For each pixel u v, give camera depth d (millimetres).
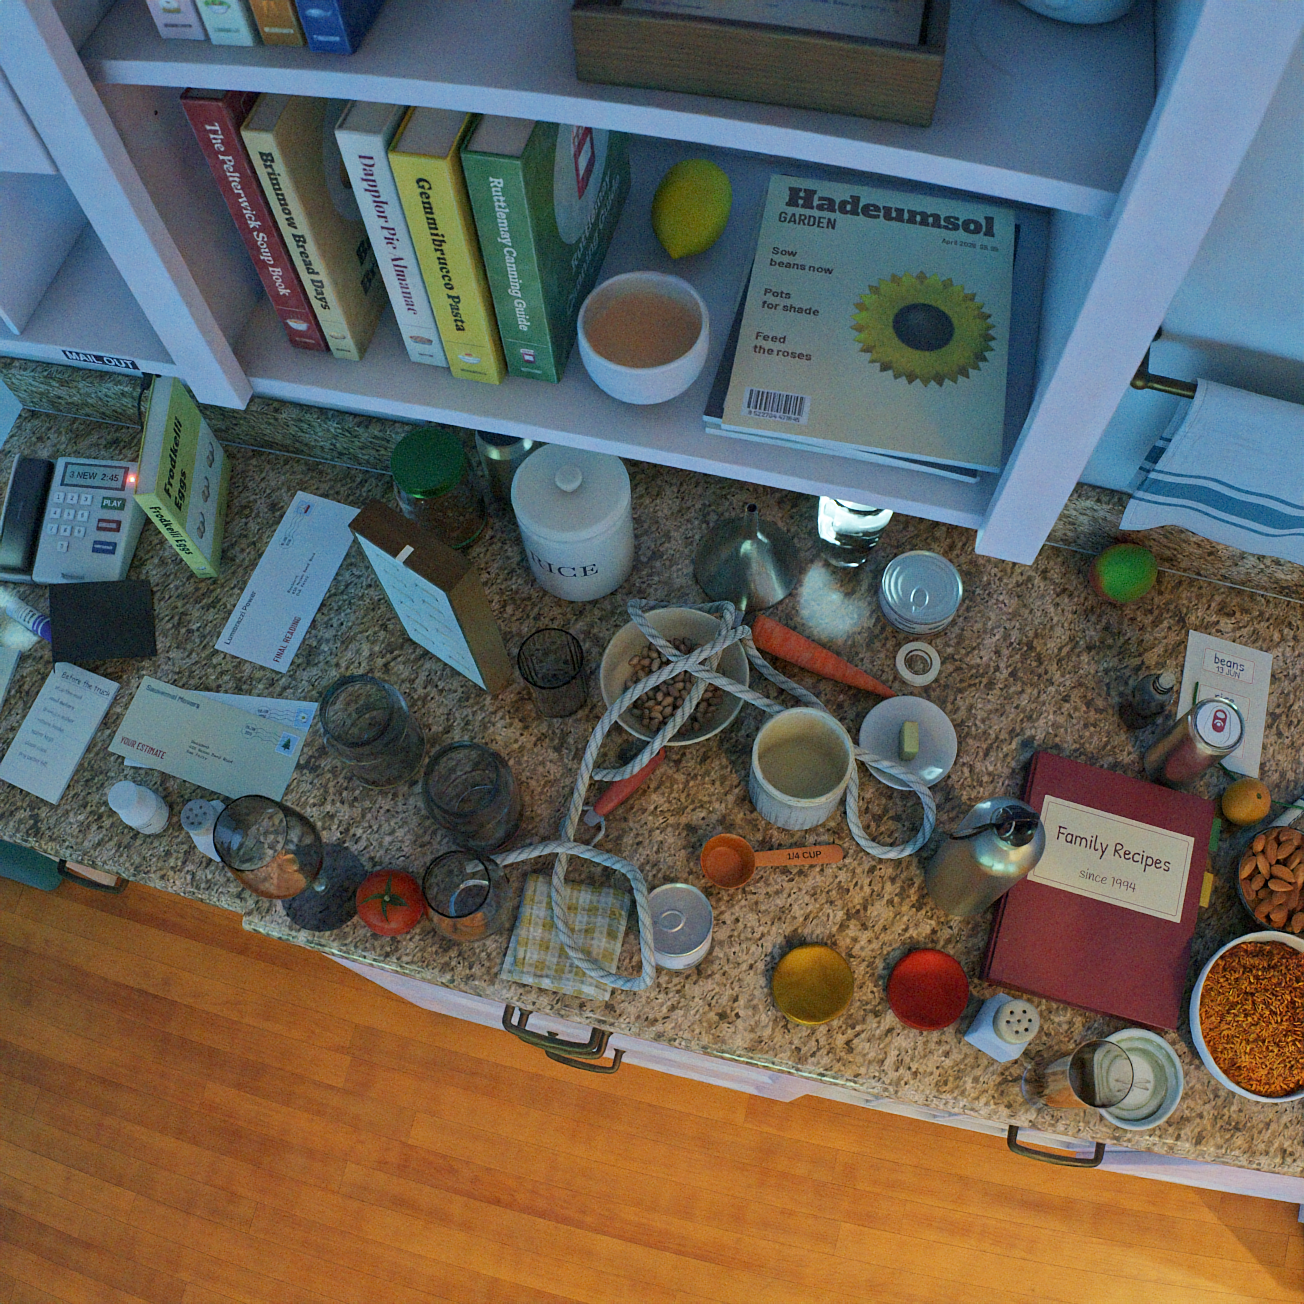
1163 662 1248
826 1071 1105
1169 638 1258
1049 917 1123
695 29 518
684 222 839
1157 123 445
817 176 911
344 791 1230
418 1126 1954
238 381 847
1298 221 826
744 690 1173
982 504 791
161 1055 2011
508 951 1154
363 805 1224
